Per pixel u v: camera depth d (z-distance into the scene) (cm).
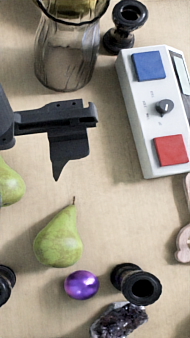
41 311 54.9
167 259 57.6
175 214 58.6
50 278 55.7
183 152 53.8
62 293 55.5
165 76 55.1
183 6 63.5
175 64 57.5
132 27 51.9
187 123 55.5
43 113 31.6
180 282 57.3
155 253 57.6
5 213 56.3
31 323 54.6
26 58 59.8
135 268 54.6
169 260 57.6
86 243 56.8
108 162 58.8
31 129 31.9
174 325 56.4
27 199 56.9
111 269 56.6
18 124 31.9
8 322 54.3
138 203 58.3
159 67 55.2
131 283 47.2
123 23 51.9
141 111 54.9
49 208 57.0
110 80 60.6
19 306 54.7
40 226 56.5
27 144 58.0
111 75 60.7
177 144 53.9
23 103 58.8
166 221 58.4
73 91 59.8
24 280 55.3
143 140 54.5
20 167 57.4
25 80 59.3
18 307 54.7
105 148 59.0
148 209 58.4
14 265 55.4
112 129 59.5
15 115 31.4
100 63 60.8
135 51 56.0
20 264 55.5
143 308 55.1
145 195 58.6
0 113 28.8
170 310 56.6
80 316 55.3
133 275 47.5
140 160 58.1
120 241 57.3
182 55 60.3
